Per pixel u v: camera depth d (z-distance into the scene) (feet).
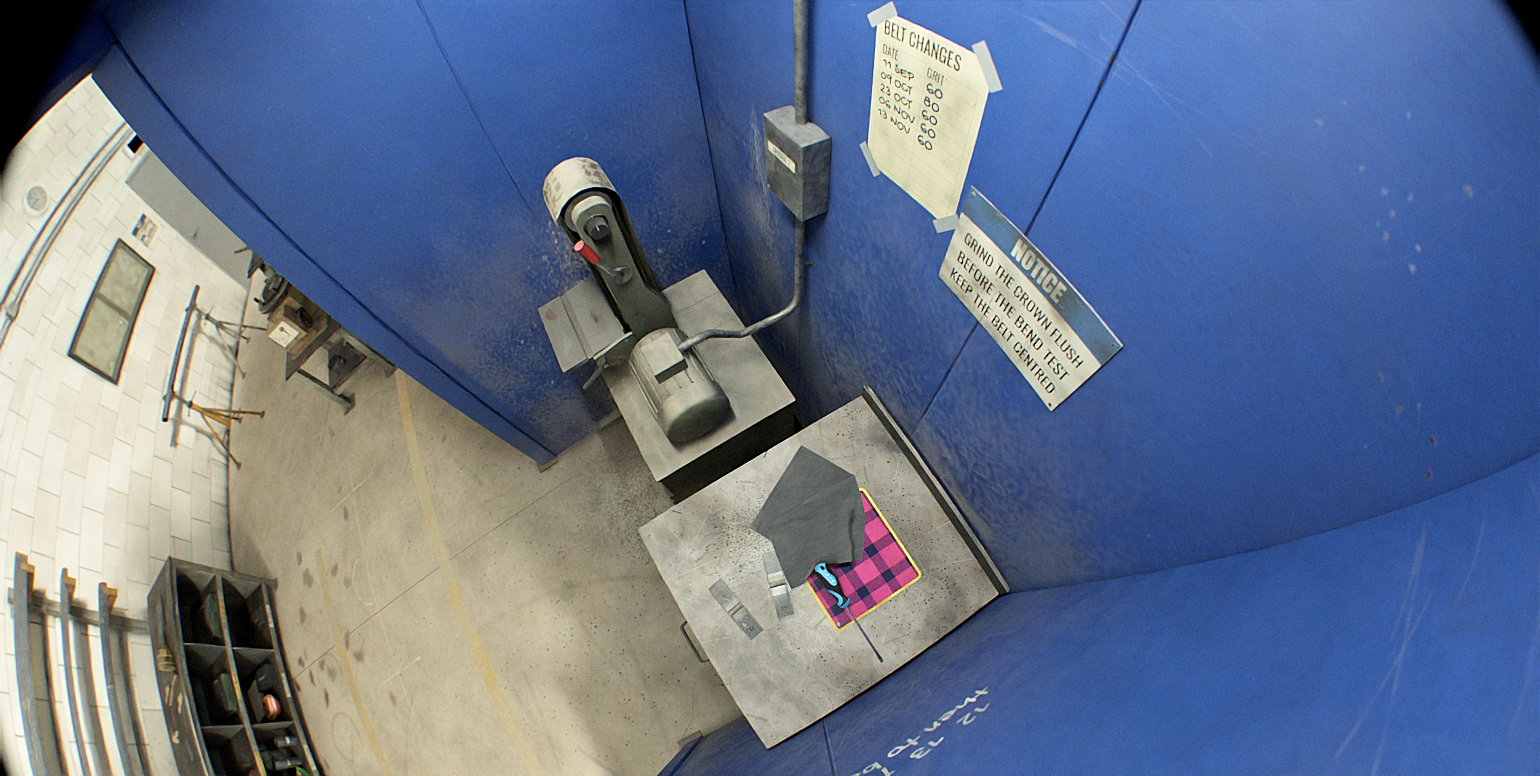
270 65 0.910
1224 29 0.484
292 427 7.070
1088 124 1.028
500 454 6.826
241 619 5.307
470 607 6.112
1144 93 0.804
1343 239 0.532
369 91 1.604
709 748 4.571
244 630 5.246
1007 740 1.392
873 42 1.501
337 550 6.300
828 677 3.269
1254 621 0.897
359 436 6.963
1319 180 0.516
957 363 2.512
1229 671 0.830
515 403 5.265
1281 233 0.691
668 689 5.855
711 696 5.836
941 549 3.536
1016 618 2.681
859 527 3.571
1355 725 0.367
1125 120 0.913
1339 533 0.796
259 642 5.216
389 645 5.859
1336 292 0.615
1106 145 1.024
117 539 2.594
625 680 5.878
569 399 5.890
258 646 5.188
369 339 3.120
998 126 1.328
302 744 4.729
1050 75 1.014
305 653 5.671
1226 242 0.860
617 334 3.649
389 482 6.690
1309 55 0.343
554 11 1.969
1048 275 1.562
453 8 1.527
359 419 7.071
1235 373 1.036
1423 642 0.315
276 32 0.776
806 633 3.364
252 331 8.104
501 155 2.720
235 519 6.401
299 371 5.668
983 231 1.733
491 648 5.943
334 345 6.958
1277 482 1.021
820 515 3.577
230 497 6.562
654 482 6.688
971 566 3.494
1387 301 0.482
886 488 3.677
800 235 3.129
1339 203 0.496
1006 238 1.643
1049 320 1.692
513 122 2.548
